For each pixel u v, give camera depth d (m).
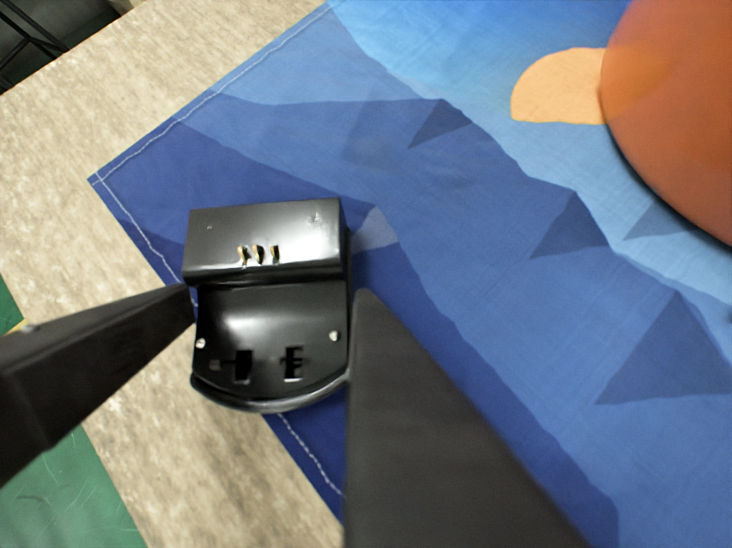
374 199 0.135
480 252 0.124
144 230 0.140
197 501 0.107
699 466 0.097
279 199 0.139
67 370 0.064
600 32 0.152
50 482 0.862
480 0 0.166
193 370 0.106
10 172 0.158
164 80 0.168
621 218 0.124
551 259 0.121
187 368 0.121
